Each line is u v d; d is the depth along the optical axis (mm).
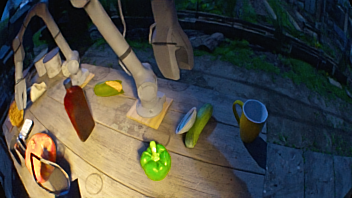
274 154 1362
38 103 713
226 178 473
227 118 629
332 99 1802
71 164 492
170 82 777
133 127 612
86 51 2844
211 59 2423
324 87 2000
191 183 470
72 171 474
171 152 543
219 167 500
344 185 819
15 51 445
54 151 465
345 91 1906
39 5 446
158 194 448
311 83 2042
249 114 561
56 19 3322
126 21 3500
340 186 852
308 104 1774
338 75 2148
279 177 1198
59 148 532
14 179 966
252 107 544
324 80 2103
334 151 1200
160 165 427
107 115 652
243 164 498
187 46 470
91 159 515
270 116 1686
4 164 1018
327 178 1016
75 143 555
